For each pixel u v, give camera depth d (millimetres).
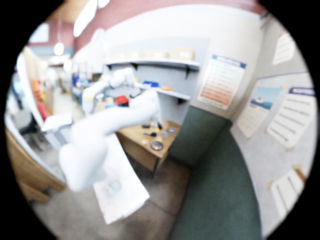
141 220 672
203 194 624
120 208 397
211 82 806
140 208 806
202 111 1007
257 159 285
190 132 1225
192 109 1067
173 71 966
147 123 1250
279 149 174
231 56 581
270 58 269
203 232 279
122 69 1373
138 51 848
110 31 1106
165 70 1010
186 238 333
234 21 366
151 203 893
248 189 247
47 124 622
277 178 131
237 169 413
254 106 450
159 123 506
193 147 1306
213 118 966
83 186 137
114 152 813
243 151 429
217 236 185
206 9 418
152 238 495
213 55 666
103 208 358
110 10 831
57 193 517
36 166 315
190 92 977
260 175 221
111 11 840
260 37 308
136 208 723
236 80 655
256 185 213
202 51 698
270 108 285
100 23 1101
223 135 876
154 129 1143
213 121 980
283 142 162
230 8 293
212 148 1039
